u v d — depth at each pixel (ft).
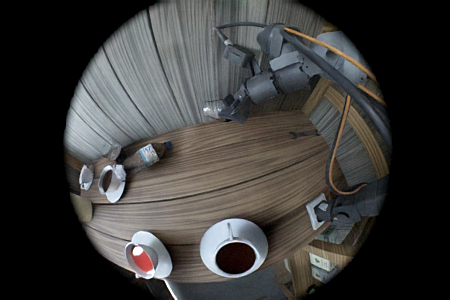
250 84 0.502
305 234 0.567
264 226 0.652
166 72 0.567
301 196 0.756
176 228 0.621
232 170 0.895
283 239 0.575
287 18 0.272
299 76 0.319
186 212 0.698
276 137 1.095
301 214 0.671
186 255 0.506
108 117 0.582
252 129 1.145
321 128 1.248
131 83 0.488
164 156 0.951
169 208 0.702
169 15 0.193
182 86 0.728
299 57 0.233
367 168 0.508
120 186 0.714
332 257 0.270
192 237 0.596
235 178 0.858
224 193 0.792
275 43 0.264
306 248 0.655
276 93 0.461
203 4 0.187
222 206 0.738
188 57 0.528
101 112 0.482
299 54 0.245
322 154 0.987
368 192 0.185
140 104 0.689
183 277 0.377
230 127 1.153
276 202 0.746
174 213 0.685
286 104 1.263
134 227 0.551
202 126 1.159
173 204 0.723
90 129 0.494
